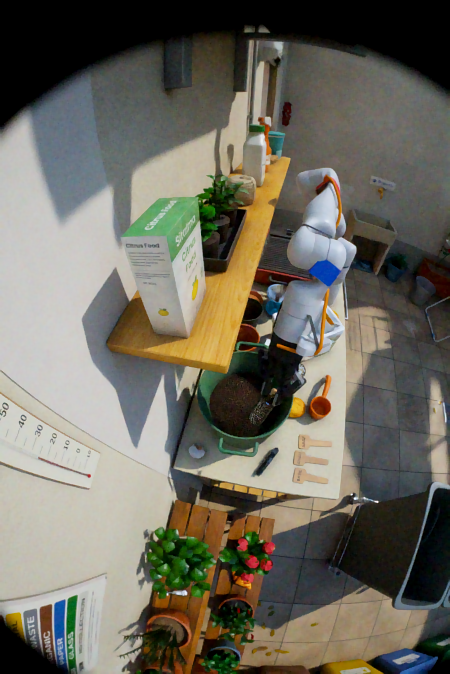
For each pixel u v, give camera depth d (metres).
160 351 0.333
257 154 0.537
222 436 0.685
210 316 0.366
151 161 0.297
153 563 0.503
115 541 0.422
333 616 1.073
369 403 1.842
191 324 0.346
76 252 0.231
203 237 0.365
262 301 1.097
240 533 1.018
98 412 0.351
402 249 2.503
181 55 0.144
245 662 0.883
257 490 1.318
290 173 2.097
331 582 1.208
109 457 0.396
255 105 0.698
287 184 2.220
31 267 0.172
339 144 1.674
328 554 1.309
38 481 0.219
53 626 0.155
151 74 0.159
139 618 0.532
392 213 2.159
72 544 0.275
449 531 0.698
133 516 0.515
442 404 1.854
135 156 0.255
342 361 0.986
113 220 0.276
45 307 0.208
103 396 0.360
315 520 1.426
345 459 1.628
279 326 0.478
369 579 0.771
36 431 0.211
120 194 0.266
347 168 1.885
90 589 0.293
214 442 0.812
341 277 0.979
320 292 0.422
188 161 0.413
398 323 2.283
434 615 0.927
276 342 0.493
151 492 0.627
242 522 1.044
